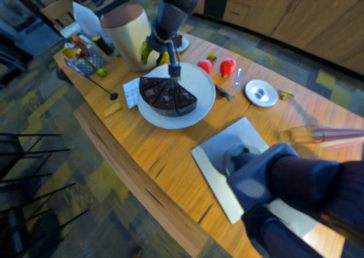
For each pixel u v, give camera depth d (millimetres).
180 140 395
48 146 1234
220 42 1654
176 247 786
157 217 532
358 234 66
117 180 1021
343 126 353
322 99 402
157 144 396
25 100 1623
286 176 133
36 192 1031
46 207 967
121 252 796
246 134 369
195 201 318
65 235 865
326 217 86
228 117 410
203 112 313
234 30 1762
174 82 273
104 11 2539
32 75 1890
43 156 1188
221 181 323
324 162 107
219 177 328
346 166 96
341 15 918
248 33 1698
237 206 293
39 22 3098
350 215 71
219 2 1543
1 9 2524
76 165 1111
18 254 493
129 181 612
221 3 1538
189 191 330
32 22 3219
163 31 158
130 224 871
